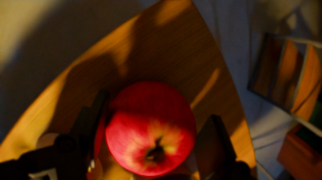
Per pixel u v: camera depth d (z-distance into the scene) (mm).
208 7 867
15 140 130
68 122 137
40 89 812
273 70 1021
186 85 148
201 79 150
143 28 128
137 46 131
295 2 984
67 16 741
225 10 889
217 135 88
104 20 790
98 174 134
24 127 129
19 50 716
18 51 716
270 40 943
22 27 683
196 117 160
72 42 787
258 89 1030
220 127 92
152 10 125
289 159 1329
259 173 1607
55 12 717
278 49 983
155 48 134
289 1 965
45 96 126
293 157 1254
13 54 710
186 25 133
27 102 810
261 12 938
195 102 155
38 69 779
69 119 137
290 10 992
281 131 1415
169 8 127
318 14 1130
